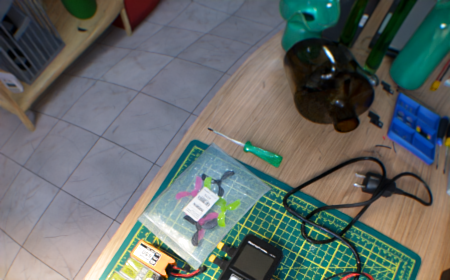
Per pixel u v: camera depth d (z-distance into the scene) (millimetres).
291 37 538
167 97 1451
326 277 499
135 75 1493
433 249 512
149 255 482
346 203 530
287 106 574
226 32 1579
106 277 501
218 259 488
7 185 1364
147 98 1452
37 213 1325
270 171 544
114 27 1620
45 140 1413
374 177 502
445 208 530
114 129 1414
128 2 1449
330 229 517
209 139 558
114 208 1326
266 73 593
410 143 557
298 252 509
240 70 595
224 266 484
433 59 524
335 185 538
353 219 513
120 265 505
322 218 521
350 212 527
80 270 1268
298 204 527
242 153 551
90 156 1383
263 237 514
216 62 1505
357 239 513
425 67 532
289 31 527
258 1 1666
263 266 466
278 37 627
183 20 1623
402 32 611
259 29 1591
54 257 1280
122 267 478
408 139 559
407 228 521
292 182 539
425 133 559
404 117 573
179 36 1574
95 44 1588
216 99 577
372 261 505
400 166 547
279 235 515
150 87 1468
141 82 1478
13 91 1257
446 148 564
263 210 525
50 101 1481
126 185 1349
